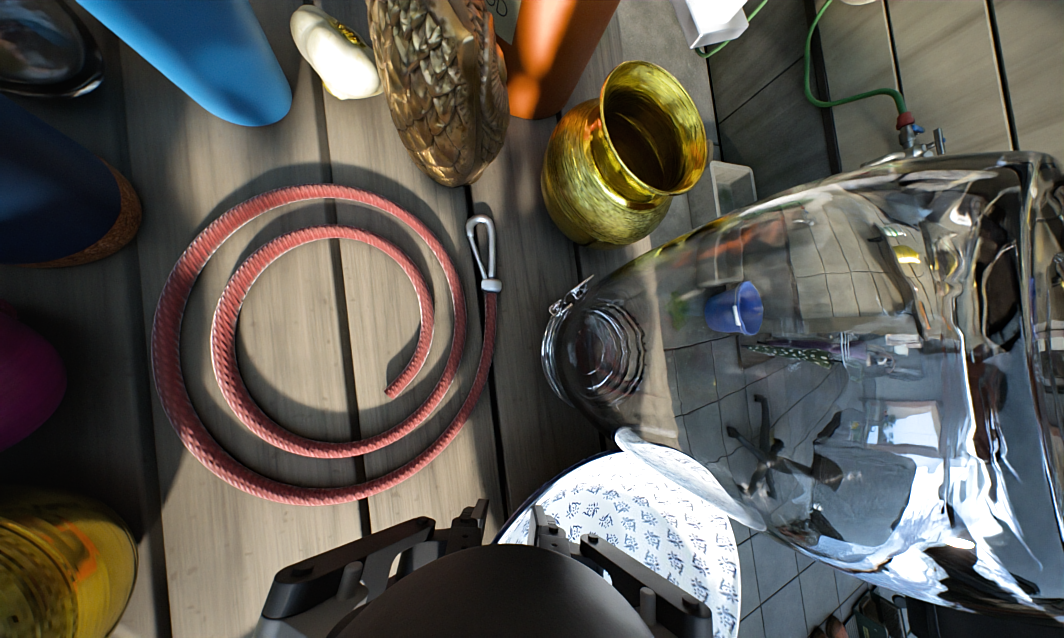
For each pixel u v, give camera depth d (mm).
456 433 197
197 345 156
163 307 146
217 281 161
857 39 886
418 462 185
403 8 112
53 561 102
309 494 164
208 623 150
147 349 149
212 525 153
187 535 149
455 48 114
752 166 1210
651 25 1212
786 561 1284
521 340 228
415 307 200
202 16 115
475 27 118
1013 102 666
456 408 205
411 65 125
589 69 275
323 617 72
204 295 159
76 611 104
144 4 104
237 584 155
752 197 1199
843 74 923
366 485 175
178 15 111
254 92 151
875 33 850
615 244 211
